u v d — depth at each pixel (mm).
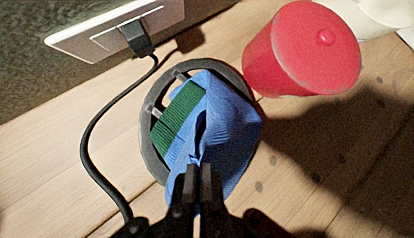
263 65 213
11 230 185
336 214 231
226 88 242
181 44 299
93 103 245
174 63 284
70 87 248
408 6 234
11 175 203
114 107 247
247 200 223
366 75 322
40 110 233
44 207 196
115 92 255
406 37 345
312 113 280
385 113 297
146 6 178
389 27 220
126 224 87
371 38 255
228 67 279
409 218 239
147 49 190
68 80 229
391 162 266
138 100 254
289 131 265
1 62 143
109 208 203
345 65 184
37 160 212
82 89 250
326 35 176
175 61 286
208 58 295
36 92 209
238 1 352
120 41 203
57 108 237
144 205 208
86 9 148
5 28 121
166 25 239
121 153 226
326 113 283
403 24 221
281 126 266
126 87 259
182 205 98
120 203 202
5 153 210
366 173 256
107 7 160
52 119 231
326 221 225
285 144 256
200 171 133
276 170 241
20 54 148
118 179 215
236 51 308
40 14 128
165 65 281
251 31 328
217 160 159
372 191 246
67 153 219
